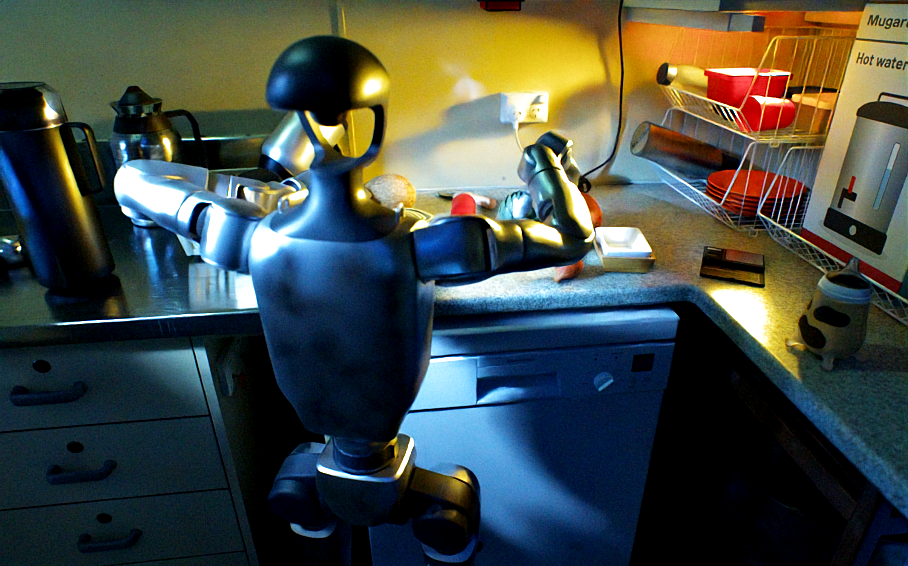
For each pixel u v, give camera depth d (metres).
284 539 1.402
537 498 1.168
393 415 0.701
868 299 0.737
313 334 0.657
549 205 0.784
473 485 0.861
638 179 1.538
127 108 1.153
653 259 1.009
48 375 0.938
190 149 1.343
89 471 1.005
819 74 1.429
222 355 1.023
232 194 0.791
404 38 1.305
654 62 1.402
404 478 0.795
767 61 1.437
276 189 0.842
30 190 0.886
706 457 1.199
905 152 0.884
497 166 1.472
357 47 0.573
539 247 0.686
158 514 1.103
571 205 0.760
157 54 1.255
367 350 0.654
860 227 0.979
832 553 0.973
